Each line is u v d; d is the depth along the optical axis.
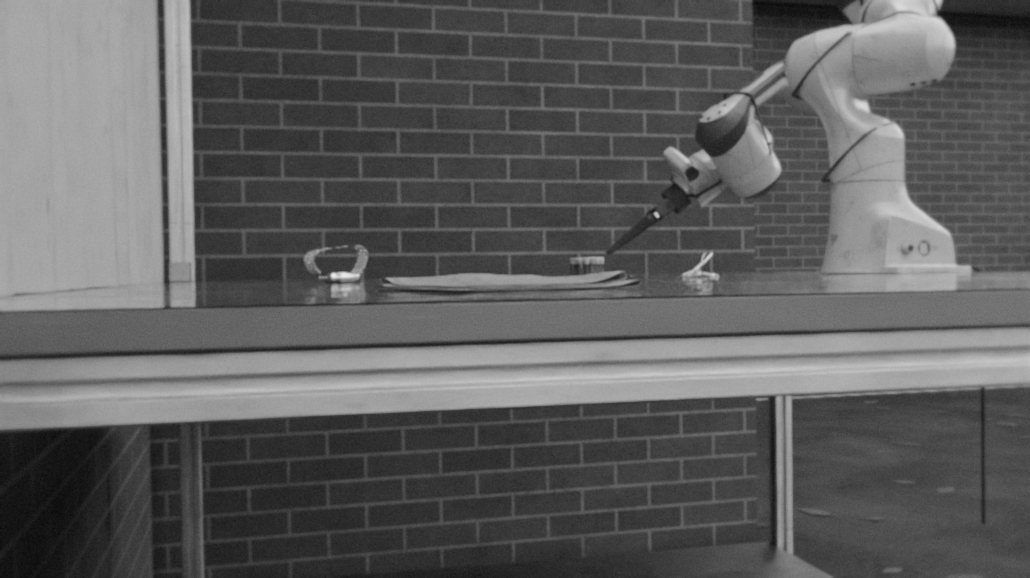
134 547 2.207
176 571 2.598
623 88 2.883
